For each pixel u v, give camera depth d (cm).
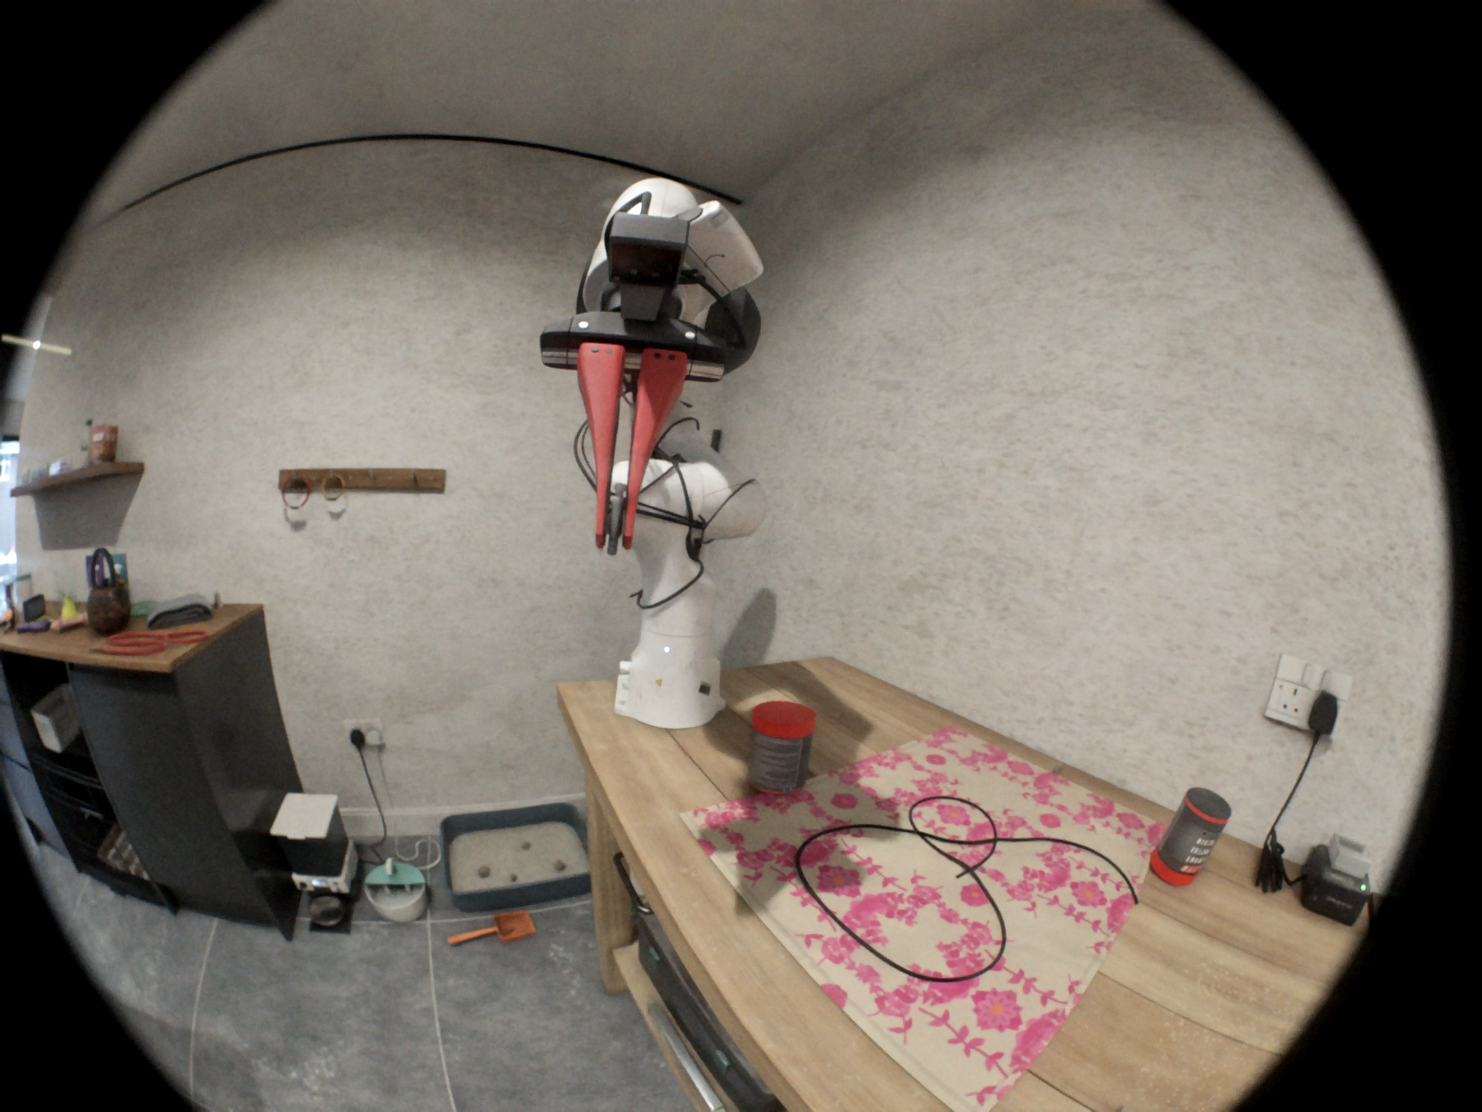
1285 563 24.7
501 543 129.7
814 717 50.2
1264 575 28.0
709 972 25.4
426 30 32.0
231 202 47.0
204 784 50.3
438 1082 43.6
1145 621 45.6
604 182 115.4
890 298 85.6
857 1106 13.5
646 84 74.5
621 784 49.3
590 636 149.6
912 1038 18.1
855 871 36.9
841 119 84.0
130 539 58.0
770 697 79.6
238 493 83.1
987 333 66.1
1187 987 11.3
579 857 132.1
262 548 90.7
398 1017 56.9
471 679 132.0
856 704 78.6
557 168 106.4
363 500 106.1
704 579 64.0
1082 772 51.4
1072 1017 15.4
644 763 54.5
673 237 19.3
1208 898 19.4
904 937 28.1
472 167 92.8
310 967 56.9
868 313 92.1
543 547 136.4
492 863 120.5
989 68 41.0
